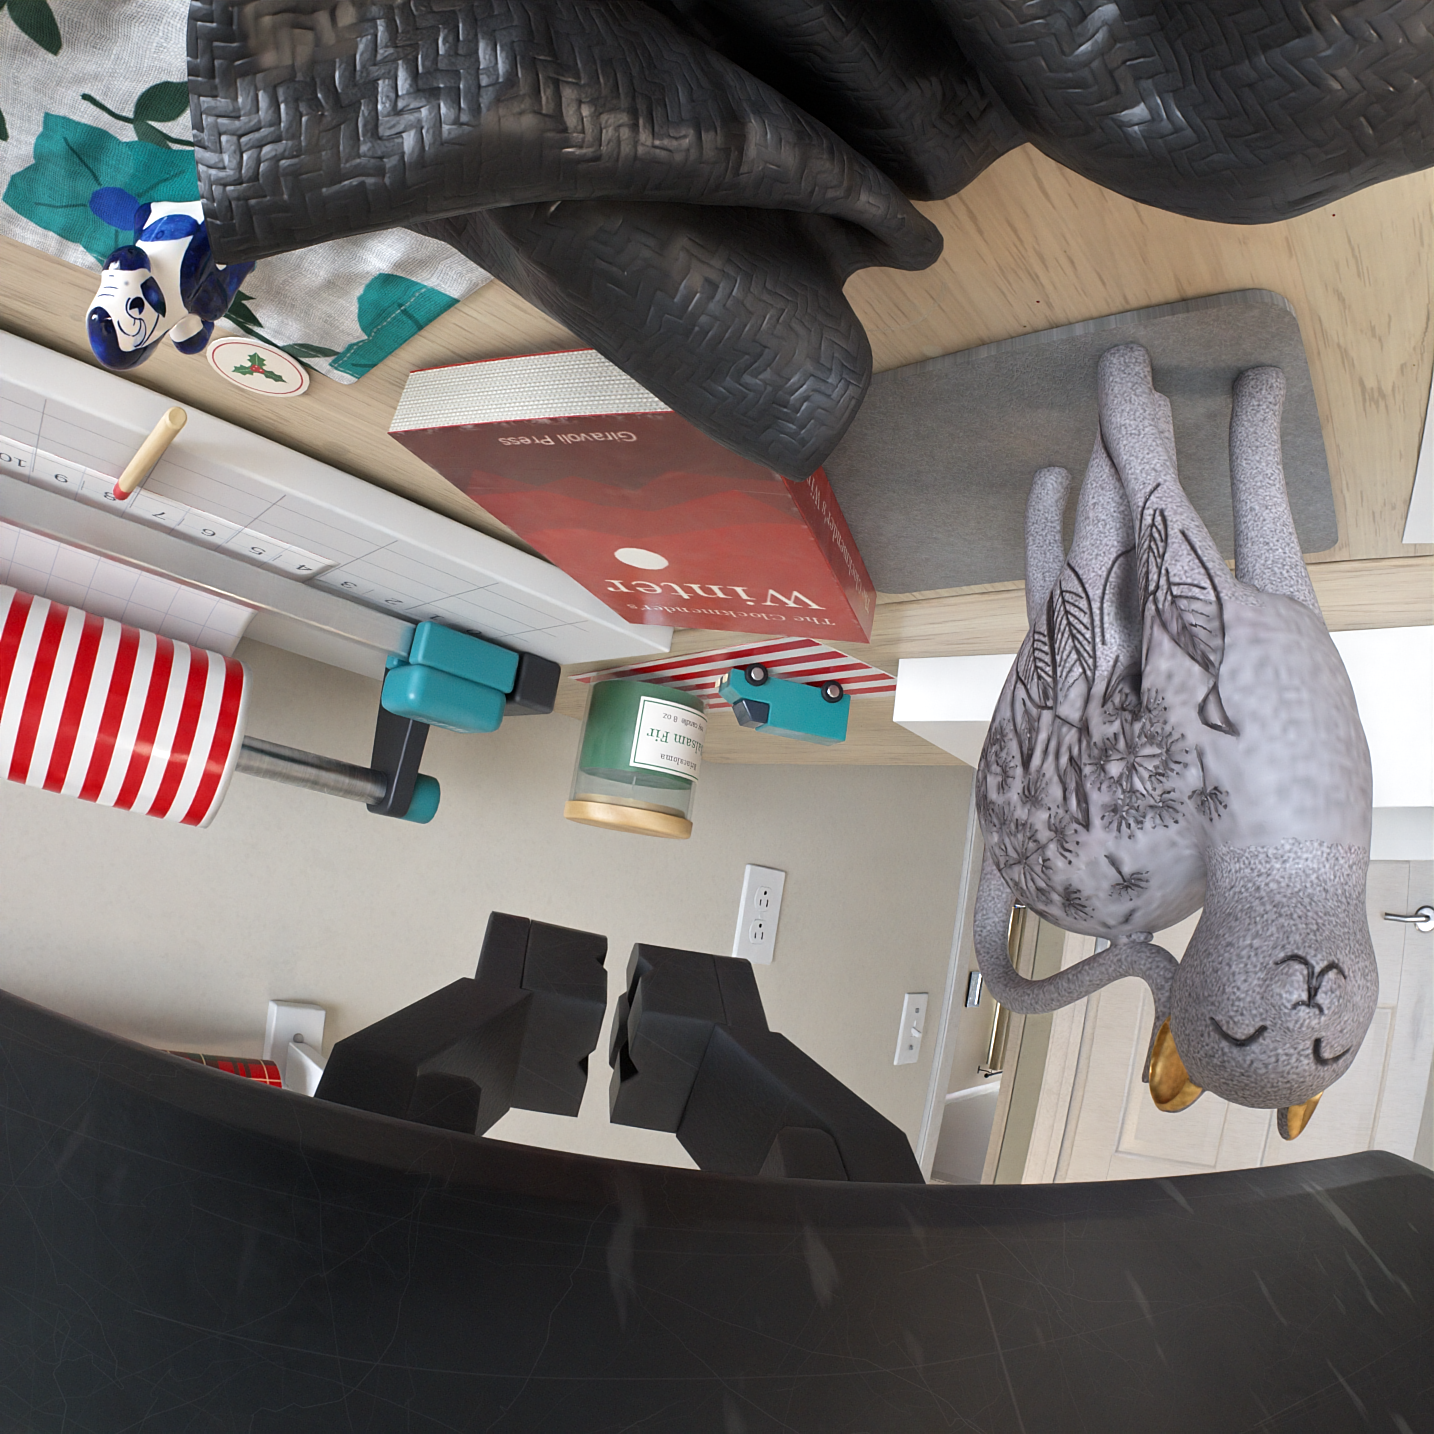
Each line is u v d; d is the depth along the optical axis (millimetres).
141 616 417
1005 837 178
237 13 61
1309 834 113
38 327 206
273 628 502
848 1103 80
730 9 90
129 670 361
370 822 652
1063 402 197
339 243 175
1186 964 125
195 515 315
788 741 724
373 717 657
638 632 411
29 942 444
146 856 515
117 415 232
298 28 67
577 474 239
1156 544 148
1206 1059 115
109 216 156
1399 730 265
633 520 266
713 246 122
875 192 119
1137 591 165
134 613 414
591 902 818
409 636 422
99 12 94
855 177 115
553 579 374
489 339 217
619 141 91
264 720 588
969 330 183
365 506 307
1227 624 130
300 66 70
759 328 129
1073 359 179
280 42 67
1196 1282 51
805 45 94
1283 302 138
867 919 1171
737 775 975
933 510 271
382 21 72
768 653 475
